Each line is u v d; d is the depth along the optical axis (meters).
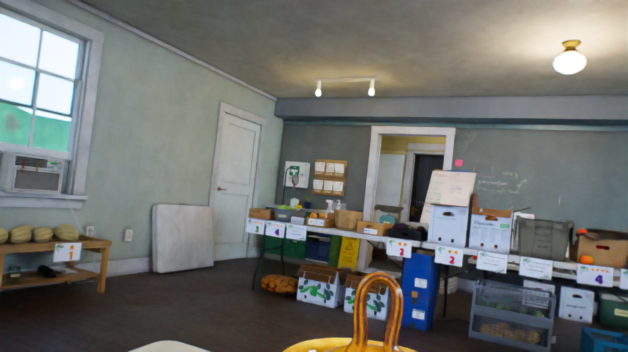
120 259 4.476
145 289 4.001
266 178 6.834
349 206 6.532
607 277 3.072
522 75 4.559
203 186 5.526
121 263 4.469
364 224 3.926
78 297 3.513
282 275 5.012
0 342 2.461
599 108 4.924
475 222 3.557
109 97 4.207
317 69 5.133
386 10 3.386
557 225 3.250
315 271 4.126
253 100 6.351
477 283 3.814
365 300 0.269
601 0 2.893
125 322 3.031
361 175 6.486
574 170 5.260
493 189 5.651
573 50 3.544
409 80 5.174
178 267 4.923
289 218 4.342
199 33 4.350
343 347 0.280
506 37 3.647
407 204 8.189
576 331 4.182
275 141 6.984
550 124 5.396
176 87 4.977
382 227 3.845
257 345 2.860
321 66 5.000
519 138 5.561
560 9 3.073
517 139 5.571
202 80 5.353
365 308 0.269
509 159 5.594
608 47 3.626
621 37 3.413
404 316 3.699
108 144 4.240
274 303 4.001
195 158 5.353
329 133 6.781
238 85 6.004
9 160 3.384
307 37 4.140
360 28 3.790
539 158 5.440
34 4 3.502
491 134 5.716
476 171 5.633
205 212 5.442
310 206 6.470
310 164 6.887
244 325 3.253
